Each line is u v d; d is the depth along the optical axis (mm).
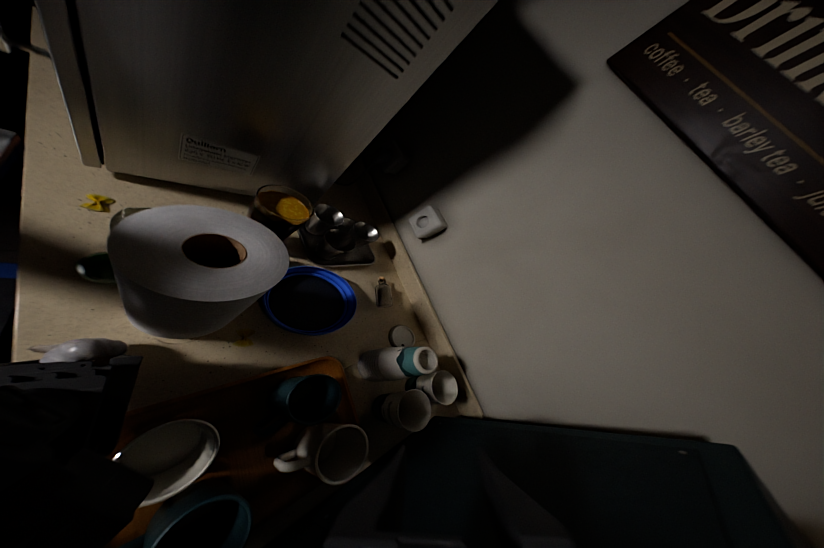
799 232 281
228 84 298
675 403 365
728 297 326
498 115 508
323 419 327
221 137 363
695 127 327
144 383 300
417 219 622
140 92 283
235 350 375
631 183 381
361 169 791
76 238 324
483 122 530
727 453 253
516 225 499
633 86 365
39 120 361
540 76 453
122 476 146
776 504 232
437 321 632
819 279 281
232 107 325
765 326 308
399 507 145
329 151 443
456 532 241
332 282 541
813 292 284
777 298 301
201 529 268
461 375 592
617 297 401
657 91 348
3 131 362
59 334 277
